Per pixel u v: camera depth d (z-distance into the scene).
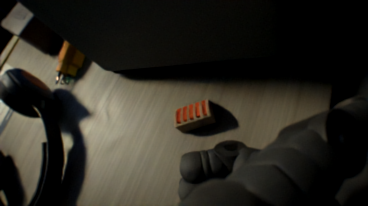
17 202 0.236
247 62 0.187
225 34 0.149
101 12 0.148
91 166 0.210
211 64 0.201
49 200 0.200
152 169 0.180
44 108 0.248
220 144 0.088
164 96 0.212
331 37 0.165
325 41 0.166
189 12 0.135
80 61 0.300
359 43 0.144
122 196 0.180
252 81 0.179
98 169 0.205
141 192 0.174
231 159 0.078
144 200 0.170
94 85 0.270
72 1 0.141
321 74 0.156
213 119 0.169
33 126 0.292
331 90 0.148
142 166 0.186
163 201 0.163
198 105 0.176
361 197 0.077
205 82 0.199
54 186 0.203
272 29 0.136
